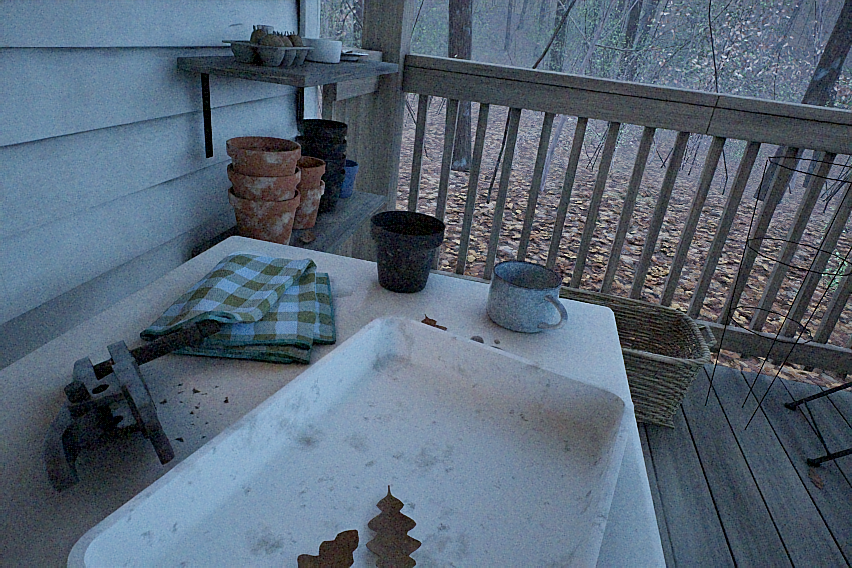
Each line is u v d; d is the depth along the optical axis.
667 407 1.749
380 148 2.014
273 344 0.578
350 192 1.541
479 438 0.499
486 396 0.558
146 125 0.954
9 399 0.481
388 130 1.981
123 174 0.914
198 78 1.062
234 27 1.143
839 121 1.725
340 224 1.338
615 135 1.924
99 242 0.893
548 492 0.448
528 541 0.402
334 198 1.398
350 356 0.542
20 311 0.767
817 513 1.500
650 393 1.719
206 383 0.532
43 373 0.518
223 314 0.547
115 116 0.869
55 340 0.569
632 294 2.137
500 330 0.694
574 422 0.532
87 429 0.424
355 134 1.901
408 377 0.573
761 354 2.080
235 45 0.978
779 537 1.419
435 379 0.575
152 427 0.432
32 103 0.729
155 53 0.942
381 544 0.384
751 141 1.840
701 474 1.590
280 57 0.988
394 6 1.814
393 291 0.758
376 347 0.586
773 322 4.020
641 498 0.458
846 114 1.713
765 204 1.914
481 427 0.513
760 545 1.377
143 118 0.930
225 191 1.232
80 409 0.424
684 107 1.808
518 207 6.057
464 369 0.575
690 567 1.293
